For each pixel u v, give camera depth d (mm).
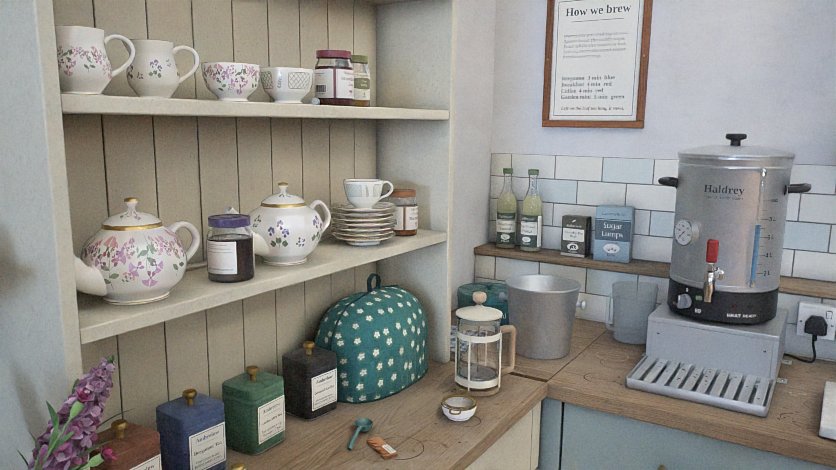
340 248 1393
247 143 1323
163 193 1170
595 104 2060
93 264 923
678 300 1631
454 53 1554
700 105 1912
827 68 1740
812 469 1305
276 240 1184
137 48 966
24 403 896
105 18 1049
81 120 1032
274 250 1197
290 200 1214
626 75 1999
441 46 1557
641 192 2025
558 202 2170
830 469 1288
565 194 2154
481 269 2243
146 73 964
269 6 1336
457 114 2056
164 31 1140
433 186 1622
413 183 1651
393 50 1628
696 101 1916
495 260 2214
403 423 1340
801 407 1443
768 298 1588
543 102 2139
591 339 1875
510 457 1442
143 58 965
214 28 1227
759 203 1534
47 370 853
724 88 1873
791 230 1827
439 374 1602
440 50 1559
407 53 1608
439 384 1541
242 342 1367
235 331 1347
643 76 1965
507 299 1764
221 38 1243
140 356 1165
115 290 929
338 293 1620
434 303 1668
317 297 1554
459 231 2145
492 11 2183
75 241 1044
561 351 1717
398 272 1714
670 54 1935
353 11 1562
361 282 1695
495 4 2196
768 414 1405
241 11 1277
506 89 2220
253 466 1169
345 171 1595
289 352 1387
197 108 960
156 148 1149
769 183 1529
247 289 1079
